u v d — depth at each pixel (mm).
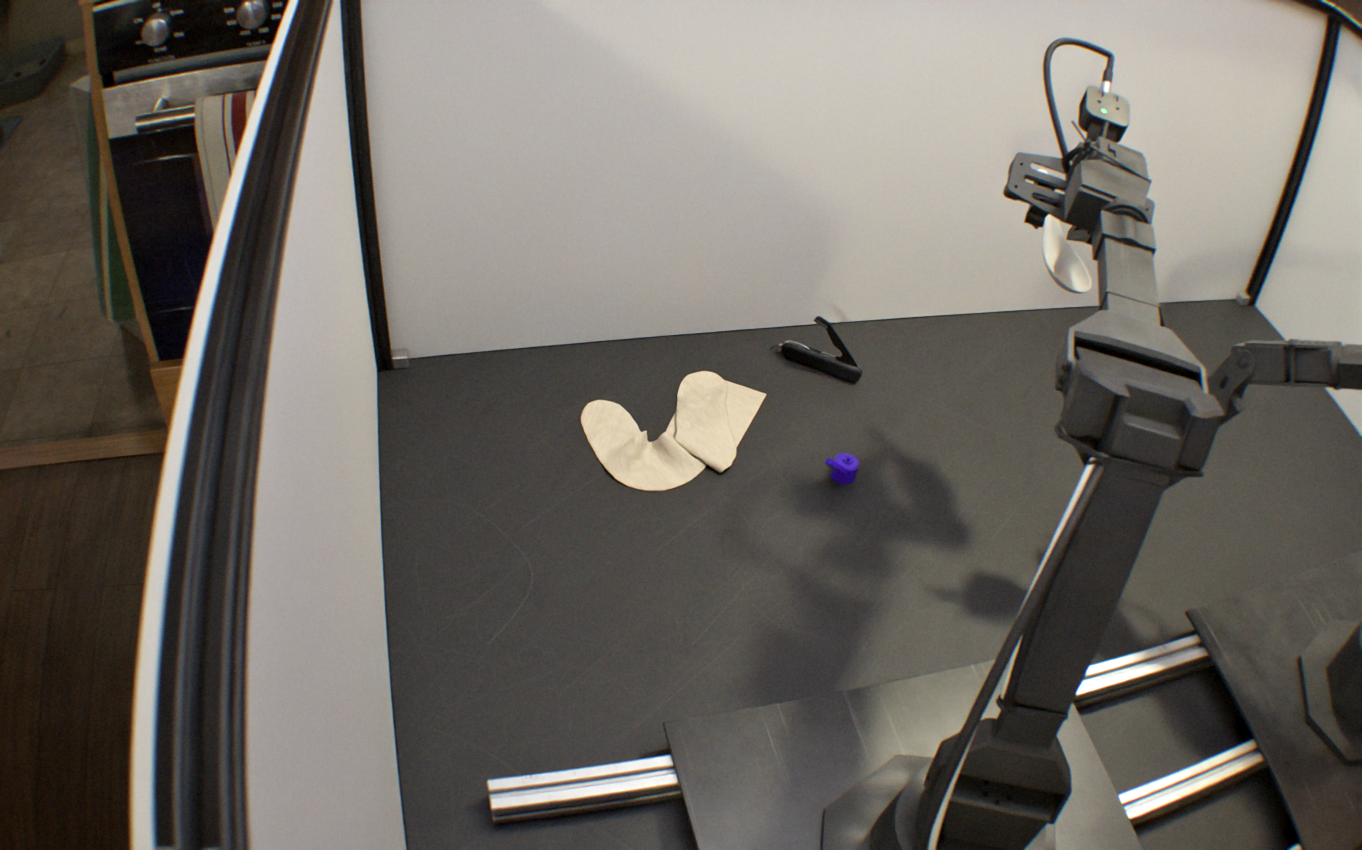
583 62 1036
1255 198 1382
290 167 422
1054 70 1161
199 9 985
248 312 333
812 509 1104
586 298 1247
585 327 1277
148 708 215
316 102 701
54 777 1516
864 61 1106
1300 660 912
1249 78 1220
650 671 933
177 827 193
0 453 2116
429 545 1025
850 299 1344
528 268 1198
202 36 1009
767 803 797
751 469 1144
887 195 1242
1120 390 543
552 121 1076
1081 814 792
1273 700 882
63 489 2064
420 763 837
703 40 1049
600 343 1295
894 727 860
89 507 2035
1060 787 639
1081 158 778
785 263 1280
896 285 1345
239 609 256
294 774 378
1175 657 934
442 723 870
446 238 1144
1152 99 1218
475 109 1044
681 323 1308
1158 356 614
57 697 1653
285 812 344
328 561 591
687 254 1237
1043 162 917
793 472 1145
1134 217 725
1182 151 1290
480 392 1208
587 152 1112
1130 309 652
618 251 1211
